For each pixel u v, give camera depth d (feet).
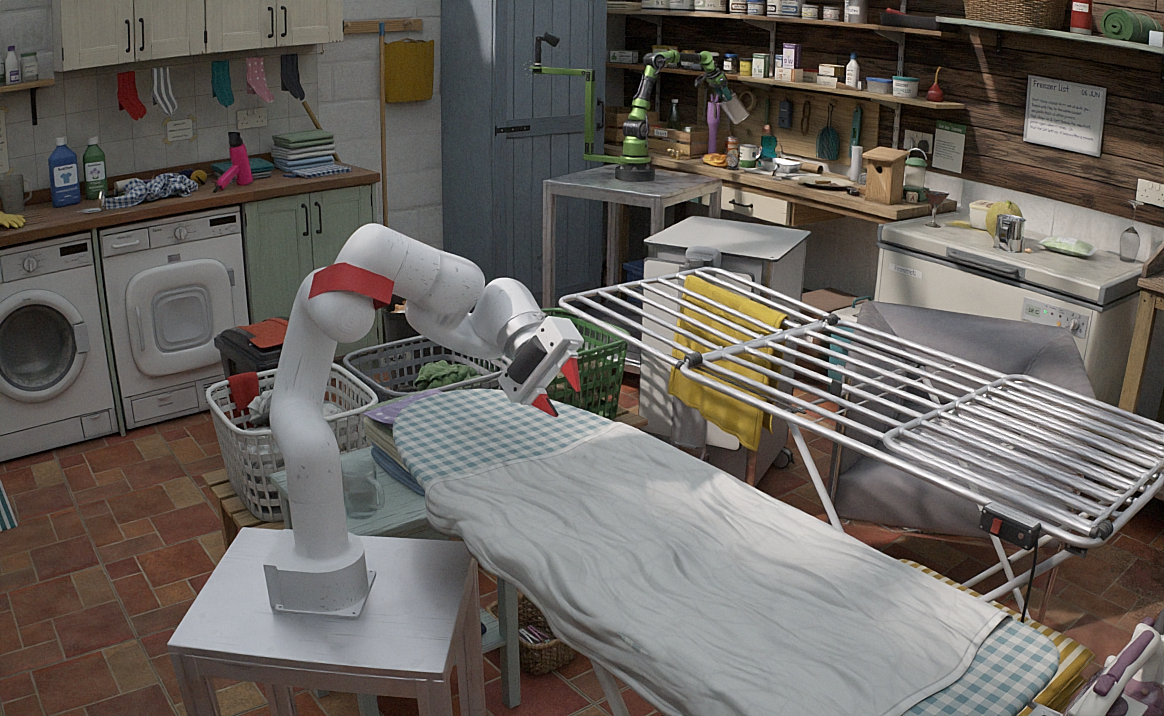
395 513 6.287
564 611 3.783
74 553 9.118
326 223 12.922
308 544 4.361
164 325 11.766
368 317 4.133
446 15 14.877
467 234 15.724
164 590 8.656
